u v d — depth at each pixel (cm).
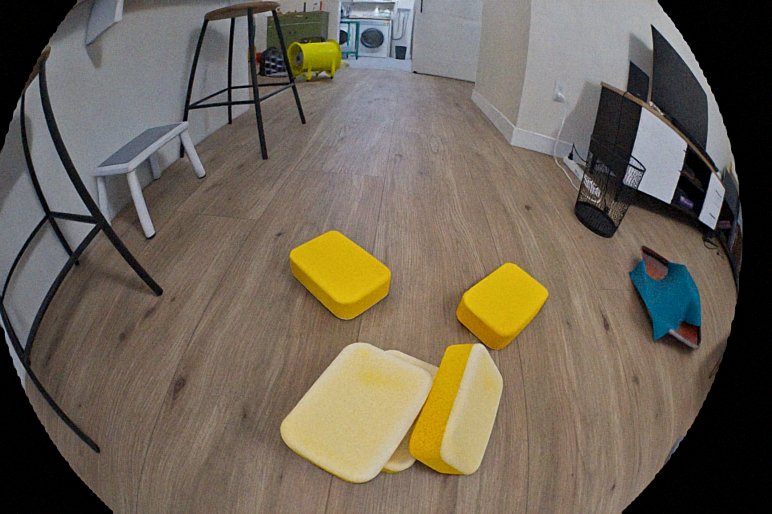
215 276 61.2
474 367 34.9
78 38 28.9
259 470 30.9
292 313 55.7
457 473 28.9
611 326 52.0
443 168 108.4
